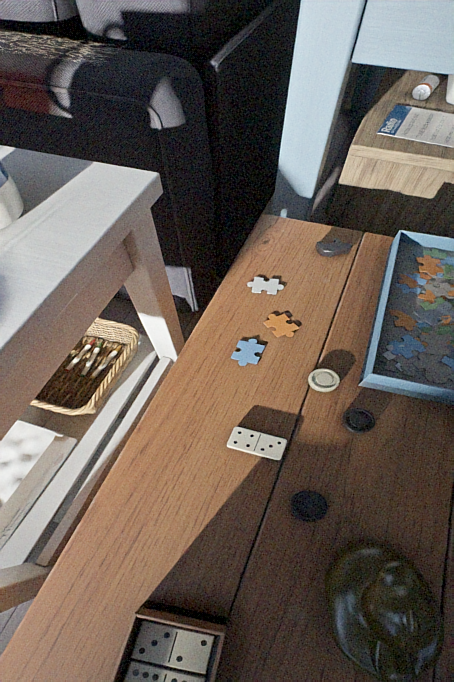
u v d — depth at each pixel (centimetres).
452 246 48.9
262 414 38.7
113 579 30.9
